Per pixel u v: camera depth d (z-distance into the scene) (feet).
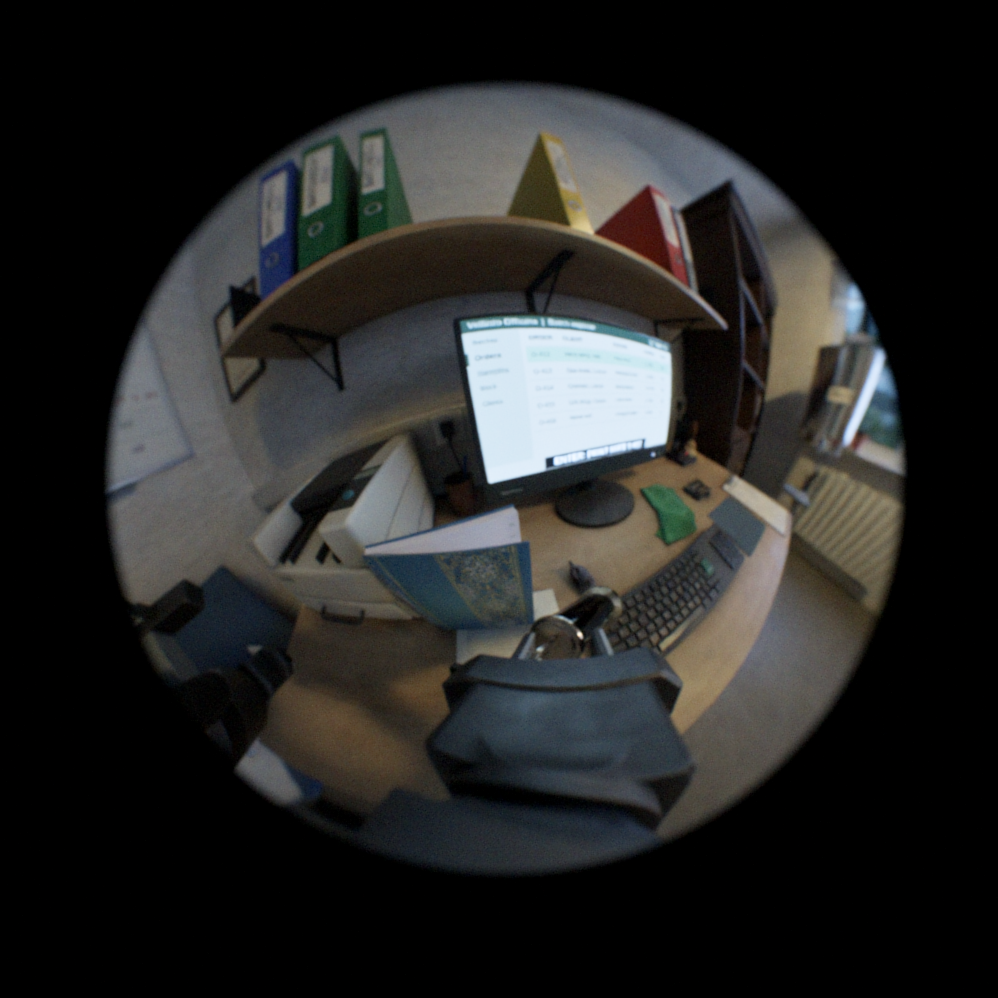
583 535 1.268
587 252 0.493
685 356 1.685
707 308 0.563
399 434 1.539
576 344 0.882
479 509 1.700
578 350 0.903
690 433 2.181
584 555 1.120
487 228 0.337
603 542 1.173
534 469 1.223
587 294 1.154
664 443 1.417
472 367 0.859
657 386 1.105
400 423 1.496
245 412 0.723
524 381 0.950
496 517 0.553
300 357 0.814
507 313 0.736
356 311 0.739
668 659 0.374
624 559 1.008
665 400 1.184
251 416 0.802
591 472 1.338
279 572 0.470
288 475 1.281
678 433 2.066
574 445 1.203
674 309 0.879
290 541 0.622
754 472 2.387
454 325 0.721
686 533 0.955
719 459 1.656
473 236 0.387
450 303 1.157
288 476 1.285
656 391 1.126
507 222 0.307
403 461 1.160
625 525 1.252
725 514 0.927
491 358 0.855
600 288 0.968
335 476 0.922
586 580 0.866
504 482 1.221
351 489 0.679
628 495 1.467
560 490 1.776
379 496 0.754
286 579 0.502
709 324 0.792
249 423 0.816
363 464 0.995
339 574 0.553
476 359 0.843
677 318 1.051
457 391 1.607
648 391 1.114
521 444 1.123
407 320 1.142
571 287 1.050
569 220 0.295
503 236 0.409
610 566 0.997
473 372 0.874
